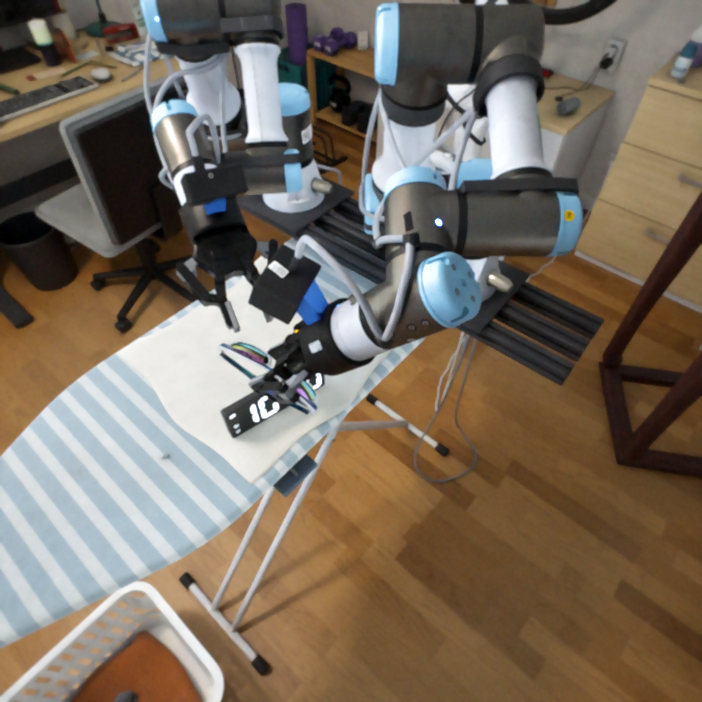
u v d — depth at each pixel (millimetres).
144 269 2089
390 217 459
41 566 589
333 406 737
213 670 1094
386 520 1534
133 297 2015
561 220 446
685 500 1586
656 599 1398
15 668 1277
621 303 2157
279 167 714
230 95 818
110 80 1853
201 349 805
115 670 1224
